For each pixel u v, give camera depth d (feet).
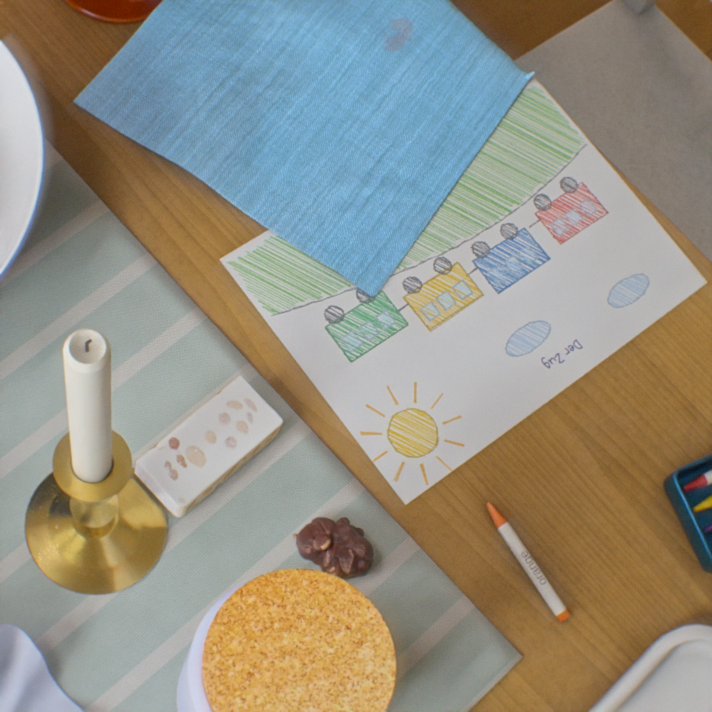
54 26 3.000
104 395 1.775
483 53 3.175
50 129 2.894
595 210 3.070
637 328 2.968
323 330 2.824
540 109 3.154
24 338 2.692
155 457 2.545
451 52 3.157
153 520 2.577
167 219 2.860
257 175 2.931
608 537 2.761
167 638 2.511
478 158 3.065
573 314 2.951
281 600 2.013
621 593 2.718
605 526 2.770
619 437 2.856
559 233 3.027
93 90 2.946
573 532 2.751
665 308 3.003
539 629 2.656
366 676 1.991
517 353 2.887
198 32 3.053
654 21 4.595
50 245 2.781
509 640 2.636
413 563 2.658
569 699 2.609
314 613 2.015
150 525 2.570
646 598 2.723
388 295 2.884
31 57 2.957
